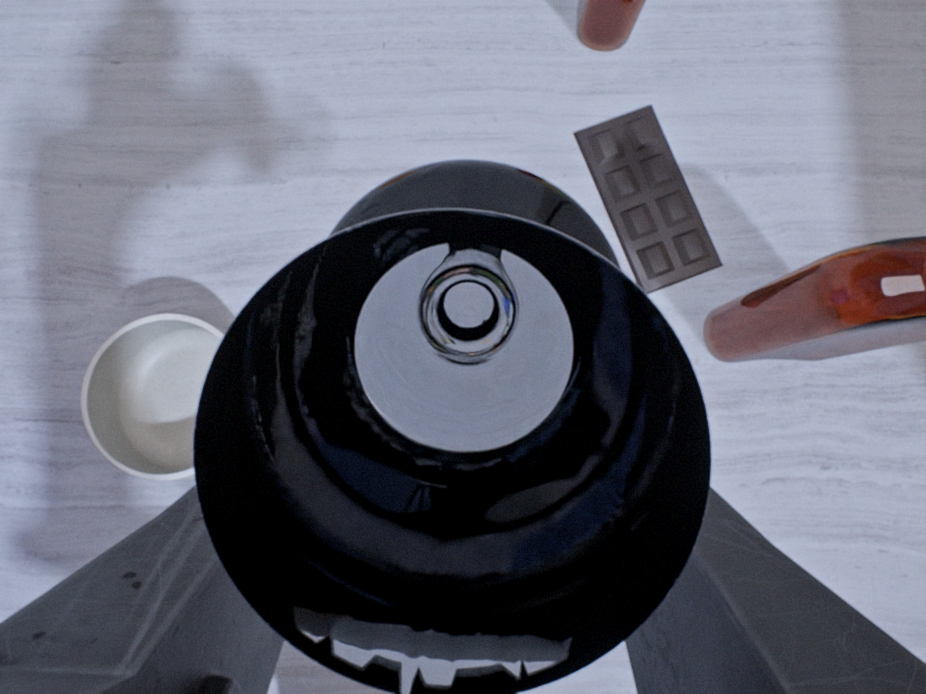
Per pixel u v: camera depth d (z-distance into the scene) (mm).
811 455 471
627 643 93
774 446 471
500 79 505
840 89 507
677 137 501
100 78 502
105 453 406
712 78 507
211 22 509
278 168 494
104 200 489
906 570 461
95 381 419
